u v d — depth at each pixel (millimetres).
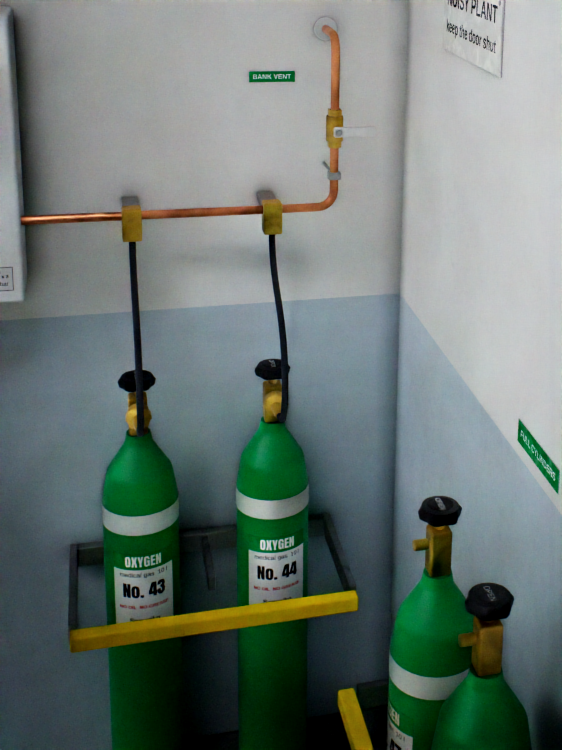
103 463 2297
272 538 2250
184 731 2500
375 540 2518
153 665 2245
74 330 2214
